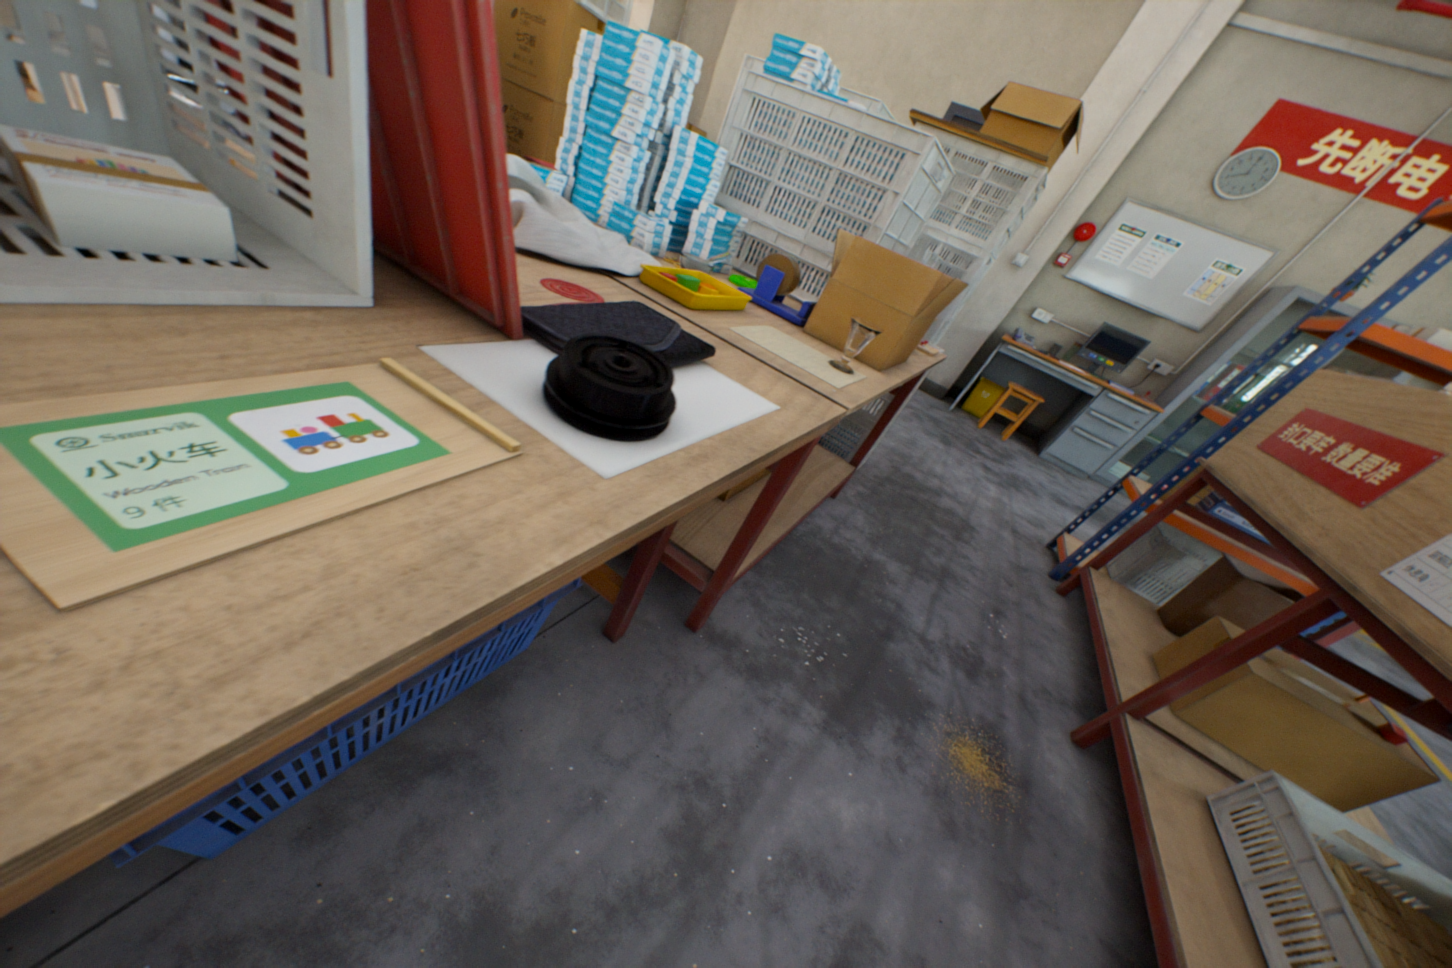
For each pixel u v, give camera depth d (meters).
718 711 1.083
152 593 0.208
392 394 0.378
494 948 0.665
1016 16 3.747
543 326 0.547
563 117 3.059
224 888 0.623
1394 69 3.005
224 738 0.178
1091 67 3.643
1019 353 3.972
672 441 0.485
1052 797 1.225
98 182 0.368
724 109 5.048
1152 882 0.939
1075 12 3.587
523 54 2.929
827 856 0.917
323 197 0.447
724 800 0.933
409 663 0.239
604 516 0.355
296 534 0.255
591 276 0.889
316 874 0.662
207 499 0.249
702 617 1.202
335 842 0.694
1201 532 1.934
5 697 0.166
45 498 0.221
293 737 0.205
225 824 0.666
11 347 0.287
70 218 0.359
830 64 1.390
